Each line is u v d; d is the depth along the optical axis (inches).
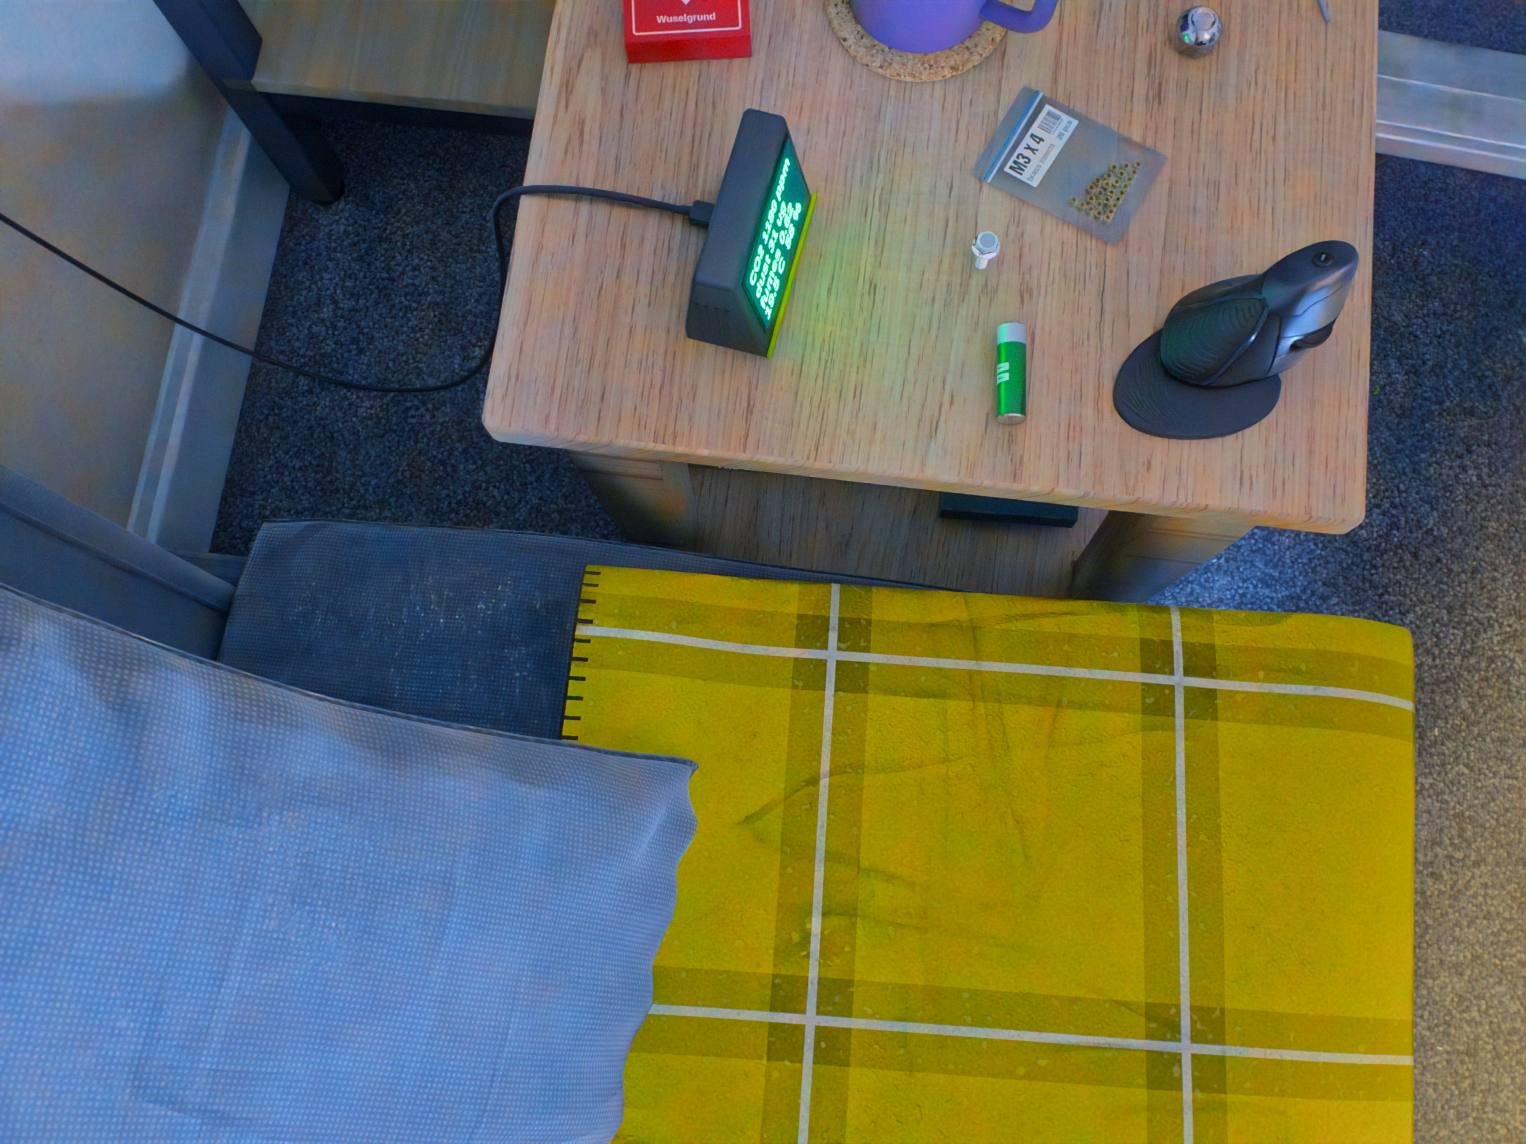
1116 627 31.25
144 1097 18.99
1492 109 39.77
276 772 21.48
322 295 51.50
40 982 18.17
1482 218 51.38
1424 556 48.47
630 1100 27.75
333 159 50.98
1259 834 29.88
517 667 31.20
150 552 30.71
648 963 26.47
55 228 38.91
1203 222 27.61
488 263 51.68
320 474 49.89
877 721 30.29
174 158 44.96
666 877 26.29
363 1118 21.52
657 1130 27.70
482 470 49.82
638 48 28.13
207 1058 19.66
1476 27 53.23
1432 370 50.04
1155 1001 28.74
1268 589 48.29
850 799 29.74
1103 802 29.95
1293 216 27.61
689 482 38.48
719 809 29.37
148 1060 19.07
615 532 49.20
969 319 27.23
